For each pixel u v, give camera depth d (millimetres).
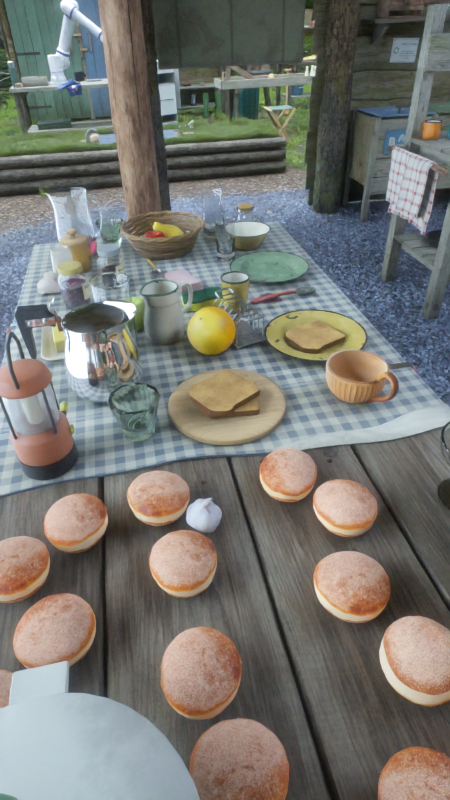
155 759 387
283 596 642
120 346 919
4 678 522
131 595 650
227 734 472
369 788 481
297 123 7115
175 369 1063
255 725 484
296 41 3642
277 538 713
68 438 809
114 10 2181
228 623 616
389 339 2592
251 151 5161
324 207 4171
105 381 926
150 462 841
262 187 4903
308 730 523
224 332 1044
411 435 877
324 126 3837
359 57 3747
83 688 561
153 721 532
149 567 683
